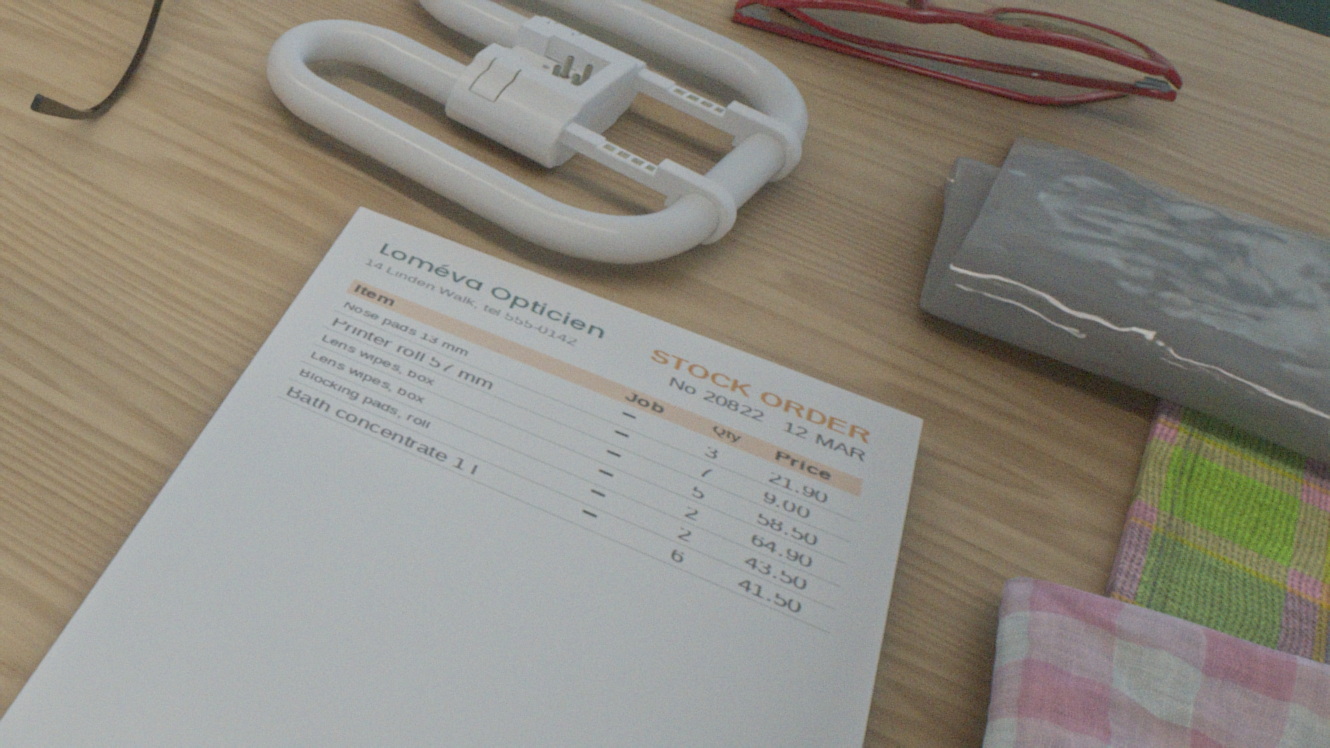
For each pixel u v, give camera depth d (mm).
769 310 434
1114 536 379
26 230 436
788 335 426
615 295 434
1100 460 398
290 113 489
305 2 541
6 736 305
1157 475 390
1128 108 529
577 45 488
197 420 385
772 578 350
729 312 432
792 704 325
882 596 348
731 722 320
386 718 315
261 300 421
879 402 409
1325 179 505
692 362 403
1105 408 414
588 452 375
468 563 347
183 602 333
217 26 525
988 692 341
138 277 424
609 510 362
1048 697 319
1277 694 324
